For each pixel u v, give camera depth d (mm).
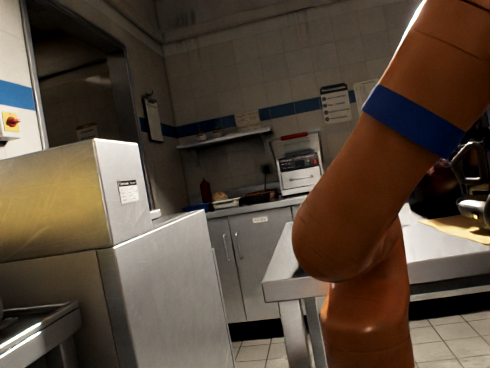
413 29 296
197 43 3102
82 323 703
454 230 766
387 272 398
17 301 752
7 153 1317
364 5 2862
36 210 733
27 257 743
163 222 1065
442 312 2386
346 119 2931
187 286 1040
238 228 2426
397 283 391
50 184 724
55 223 727
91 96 3290
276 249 914
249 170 3084
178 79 3146
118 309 713
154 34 2913
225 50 3065
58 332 635
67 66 3267
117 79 2430
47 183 725
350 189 333
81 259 721
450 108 283
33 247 739
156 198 2543
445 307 2450
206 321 1141
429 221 902
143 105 2589
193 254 1133
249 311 2443
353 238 338
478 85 274
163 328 849
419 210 1089
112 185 741
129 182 811
